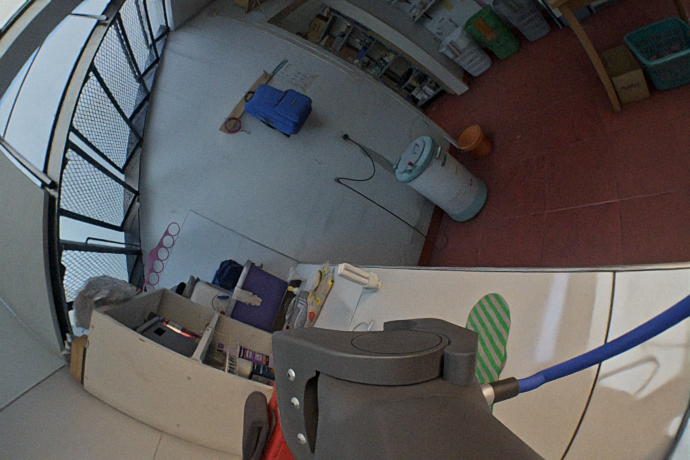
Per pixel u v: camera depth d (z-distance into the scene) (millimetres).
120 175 1018
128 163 1006
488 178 1623
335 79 1642
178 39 1129
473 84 2280
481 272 319
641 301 111
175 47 1126
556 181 1074
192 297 996
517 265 1159
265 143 1410
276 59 1455
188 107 1202
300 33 2704
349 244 1598
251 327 1043
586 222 842
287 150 1467
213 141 1275
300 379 97
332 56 1635
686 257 308
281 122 1326
